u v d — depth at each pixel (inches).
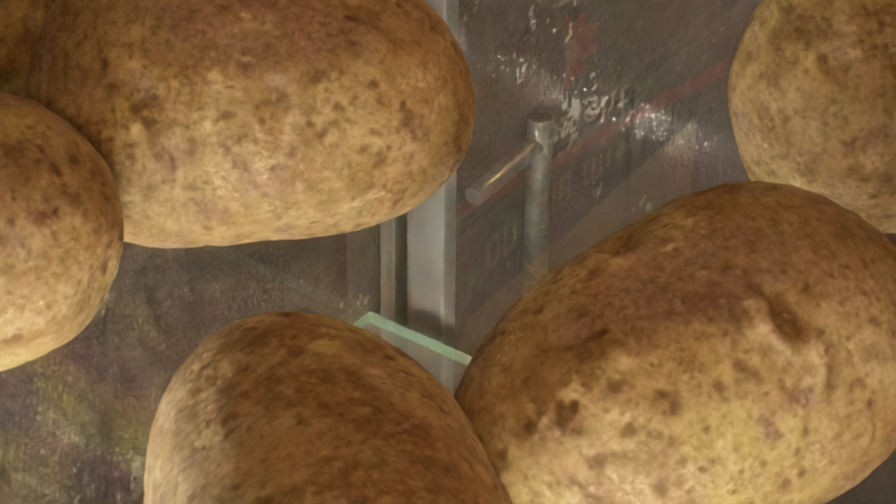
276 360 17.35
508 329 18.37
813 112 20.84
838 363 18.08
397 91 21.09
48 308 19.59
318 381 17.01
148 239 21.38
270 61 20.85
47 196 19.50
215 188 20.97
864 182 21.00
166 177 20.88
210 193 20.99
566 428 17.75
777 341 17.92
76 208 19.59
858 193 21.08
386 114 21.07
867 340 18.19
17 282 19.40
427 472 16.33
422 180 21.64
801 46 20.86
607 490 17.78
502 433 17.98
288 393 16.96
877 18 20.69
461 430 17.08
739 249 18.31
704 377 17.78
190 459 17.06
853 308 18.20
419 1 21.75
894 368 18.30
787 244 18.37
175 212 21.07
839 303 18.16
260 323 17.95
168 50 20.77
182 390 17.81
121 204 20.21
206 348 18.01
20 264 19.38
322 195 21.21
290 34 20.94
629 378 17.76
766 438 17.90
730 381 17.81
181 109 20.70
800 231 18.47
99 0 21.12
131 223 21.17
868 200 21.15
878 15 20.69
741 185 19.14
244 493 16.35
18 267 19.39
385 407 16.80
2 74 21.97
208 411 17.27
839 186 21.07
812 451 18.10
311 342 17.56
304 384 17.00
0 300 19.42
